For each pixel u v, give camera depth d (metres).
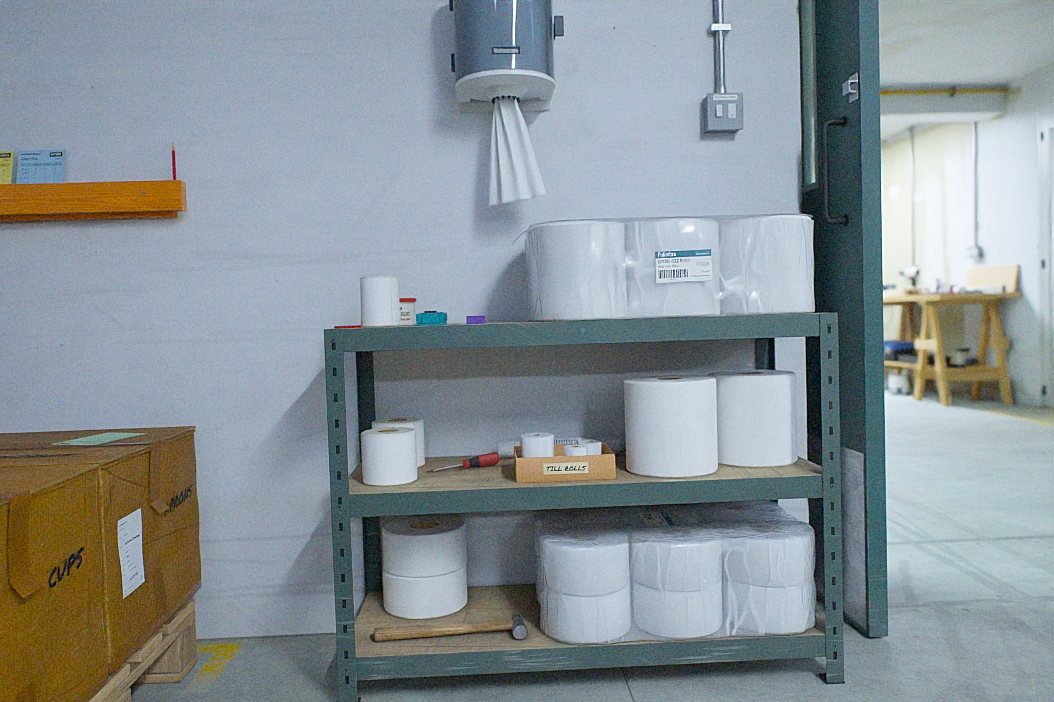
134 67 1.897
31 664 1.183
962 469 3.617
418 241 1.939
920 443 4.310
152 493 1.627
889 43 4.842
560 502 1.581
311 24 1.910
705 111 1.936
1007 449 4.060
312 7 1.909
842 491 1.923
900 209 7.385
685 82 1.953
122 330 1.917
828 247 1.957
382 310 1.671
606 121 1.948
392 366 1.948
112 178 1.904
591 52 1.941
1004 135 5.876
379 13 1.916
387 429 1.701
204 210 1.915
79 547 1.322
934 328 5.861
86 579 1.341
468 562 1.973
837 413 1.596
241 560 1.949
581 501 1.582
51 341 1.911
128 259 1.912
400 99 1.926
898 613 1.971
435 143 1.933
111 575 1.434
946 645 1.779
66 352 1.914
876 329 1.792
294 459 1.946
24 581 1.161
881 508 1.807
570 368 1.966
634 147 1.953
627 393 1.677
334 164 1.924
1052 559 2.339
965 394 6.466
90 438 1.704
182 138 1.907
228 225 1.919
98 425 1.923
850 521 1.887
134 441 1.649
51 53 1.888
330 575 1.959
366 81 1.921
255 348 1.932
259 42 1.907
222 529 1.944
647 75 1.949
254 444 1.940
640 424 1.642
